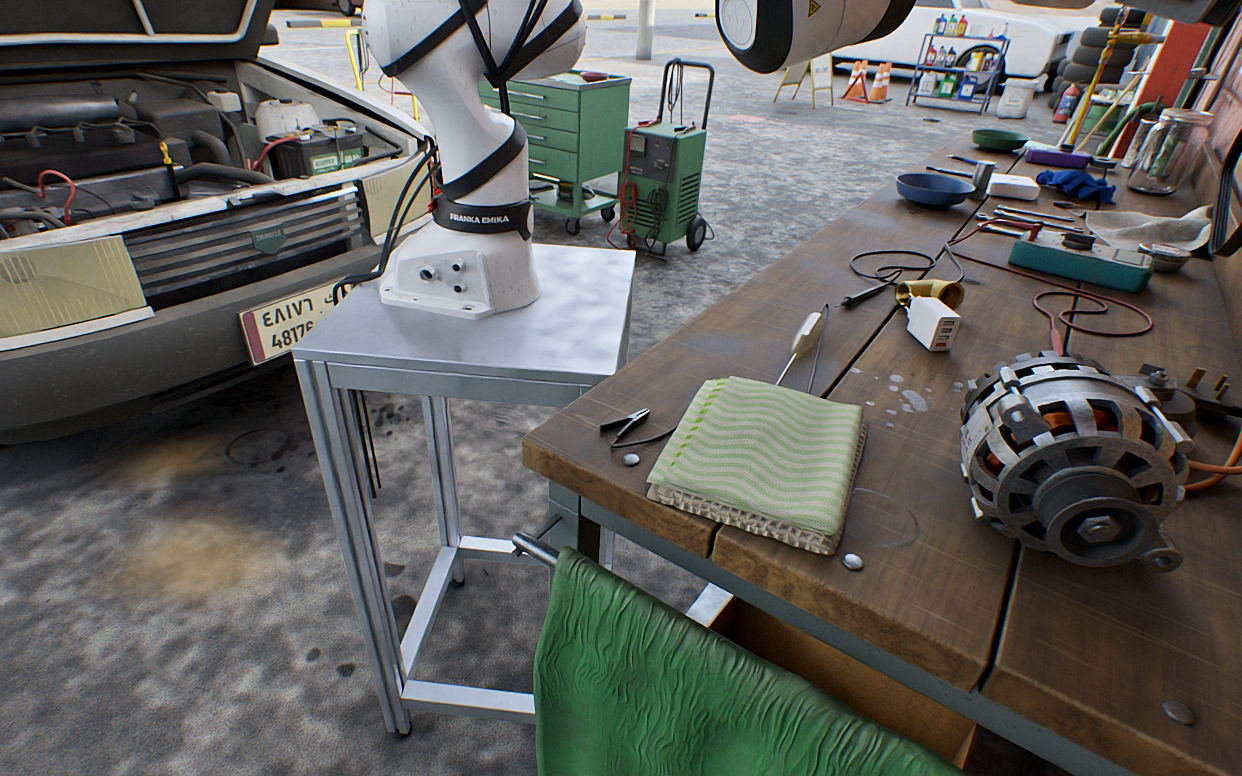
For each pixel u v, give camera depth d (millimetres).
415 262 867
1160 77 1939
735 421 613
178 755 1193
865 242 1120
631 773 647
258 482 1831
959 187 1351
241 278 1843
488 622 1474
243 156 2336
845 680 983
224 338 1665
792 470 560
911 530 524
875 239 1136
